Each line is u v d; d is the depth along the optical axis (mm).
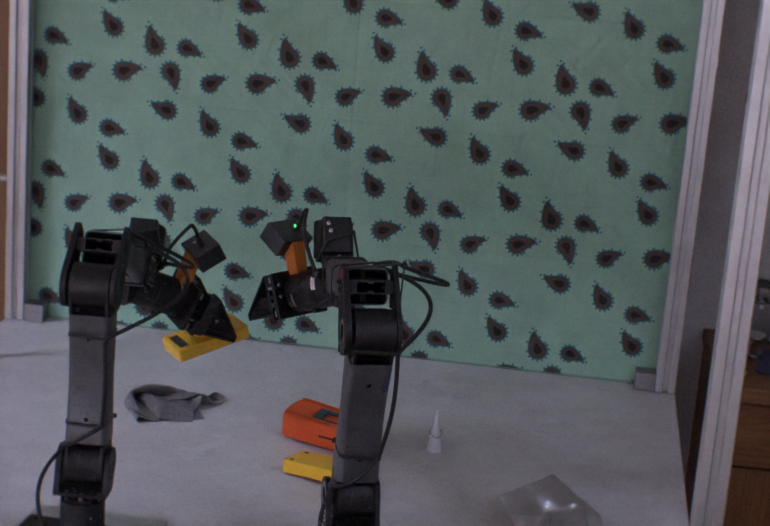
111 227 3428
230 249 3409
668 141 3242
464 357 3406
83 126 3380
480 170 3303
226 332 2789
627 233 3299
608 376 3379
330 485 2386
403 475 2827
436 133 3295
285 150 3341
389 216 3350
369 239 3367
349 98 3298
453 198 3324
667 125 3235
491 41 3235
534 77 3242
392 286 2315
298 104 3314
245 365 3300
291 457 2795
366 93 3291
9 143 3367
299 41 3281
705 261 3628
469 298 3373
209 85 3326
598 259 3319
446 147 3299
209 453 2855
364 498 2393
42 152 3405
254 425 2995
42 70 3361
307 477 2765
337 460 2377
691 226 3239
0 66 3622
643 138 3247
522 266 3342
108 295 2365
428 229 3347
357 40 3267
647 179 3266
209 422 2992
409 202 3337
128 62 3335
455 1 3224
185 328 2756
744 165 2102
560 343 3374
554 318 3362
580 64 3225
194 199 3391
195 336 2803
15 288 3456
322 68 3289
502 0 3212
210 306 2735
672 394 3328
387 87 3283
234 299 3435
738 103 3533
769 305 3557
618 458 2976
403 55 3263
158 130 3363
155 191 3397
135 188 3400
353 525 2408
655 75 3213
